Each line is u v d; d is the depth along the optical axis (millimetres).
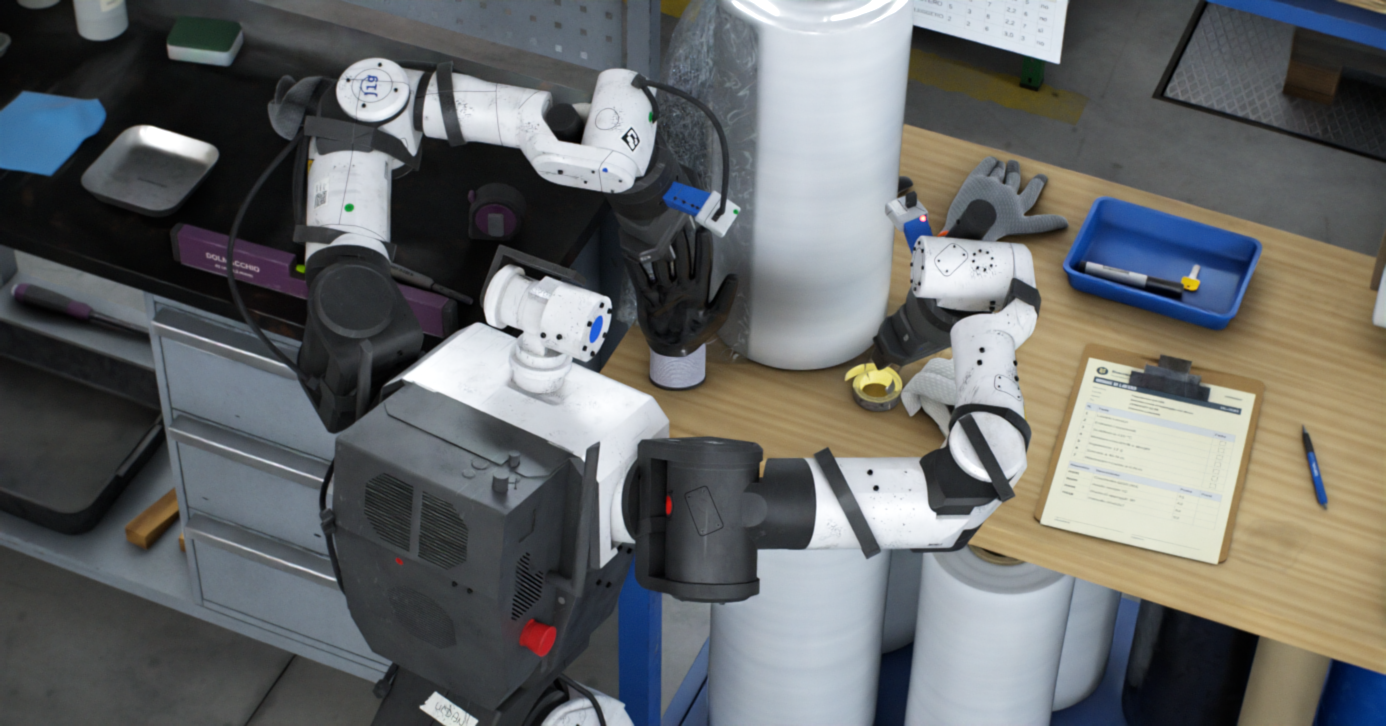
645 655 3541
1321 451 3180
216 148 3508
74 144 3565
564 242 3449
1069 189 3527
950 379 3175
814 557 3387
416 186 3523
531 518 2536
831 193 3061
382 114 2806
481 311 3348
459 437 2562
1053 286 3384
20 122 3603
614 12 3542
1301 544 3067
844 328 3216
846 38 2912
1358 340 3327
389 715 2756
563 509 2587
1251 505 3111
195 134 3593
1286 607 2995
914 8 3157
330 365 2662
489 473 2524
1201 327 3336
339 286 2669
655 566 2602
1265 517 3098
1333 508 3111
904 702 3844
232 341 3425
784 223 3092
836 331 3213
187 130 3599
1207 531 3074
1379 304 3218
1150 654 3682
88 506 3924
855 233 3119
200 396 3559
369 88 2817
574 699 2877
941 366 3188
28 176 3519
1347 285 3404
